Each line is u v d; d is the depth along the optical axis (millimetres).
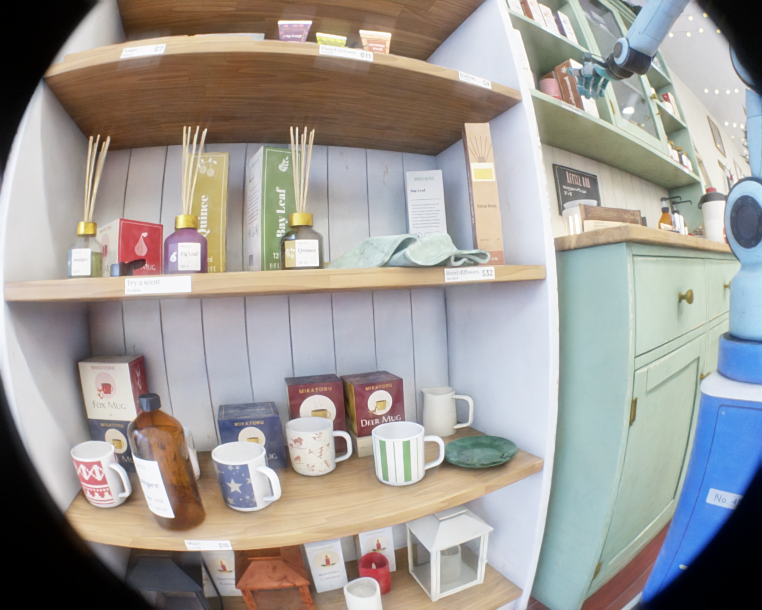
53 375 359
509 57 589
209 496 444
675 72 1947
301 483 527
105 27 399
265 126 630
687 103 1984
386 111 623
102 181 556
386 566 602
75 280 295
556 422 564
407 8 655
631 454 488
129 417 472
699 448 320
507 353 662
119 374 473
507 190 645
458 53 742
